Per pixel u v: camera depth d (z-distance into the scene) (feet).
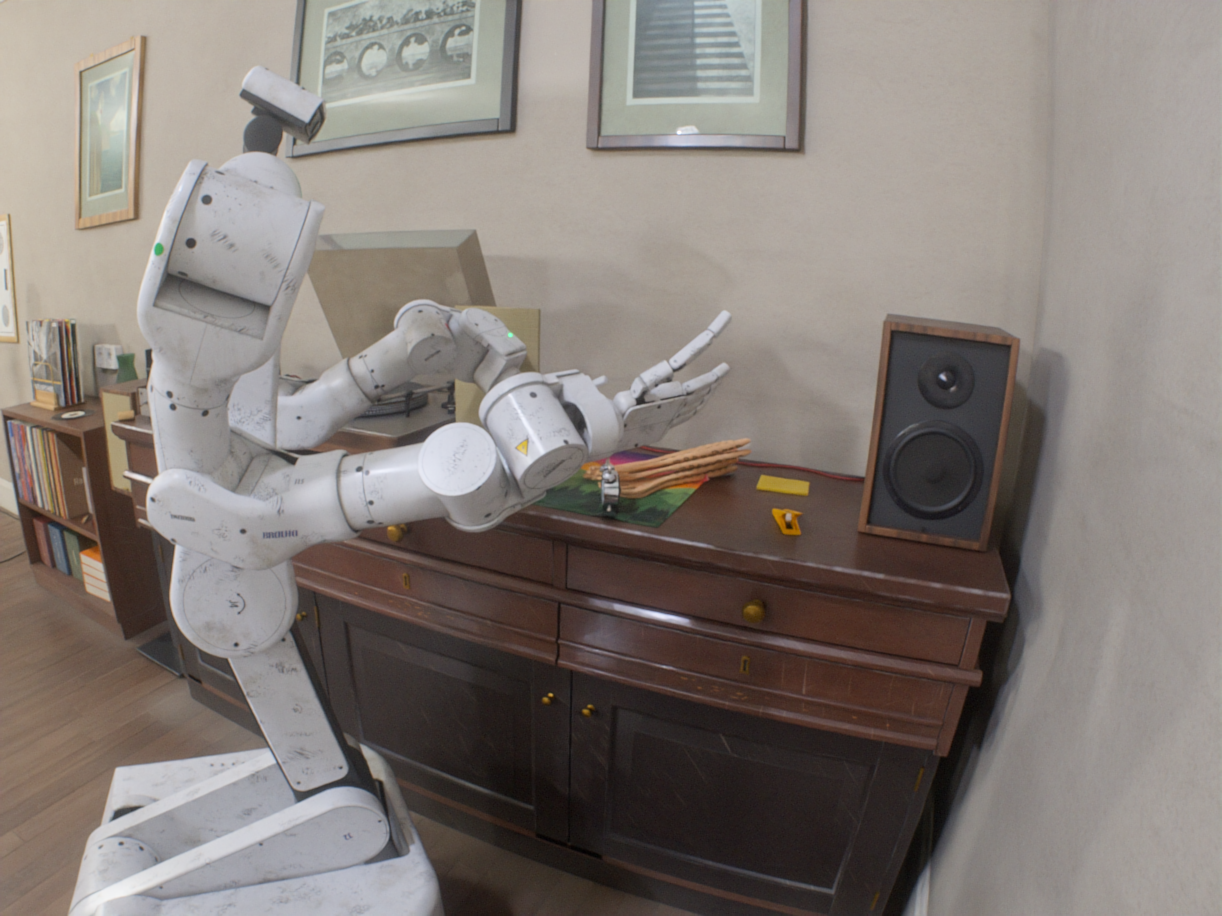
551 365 5.221
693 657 3.565
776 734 3.687
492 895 4.352
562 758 4.314
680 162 4.498
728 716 3.776
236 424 2.499
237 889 2.803
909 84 3.805
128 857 2.859
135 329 7.254
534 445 2.232
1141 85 1.934
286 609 2.625
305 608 4.951
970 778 3.549
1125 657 1.746
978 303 3.983
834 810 3.660
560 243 4.966
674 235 4.638
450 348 3.520
